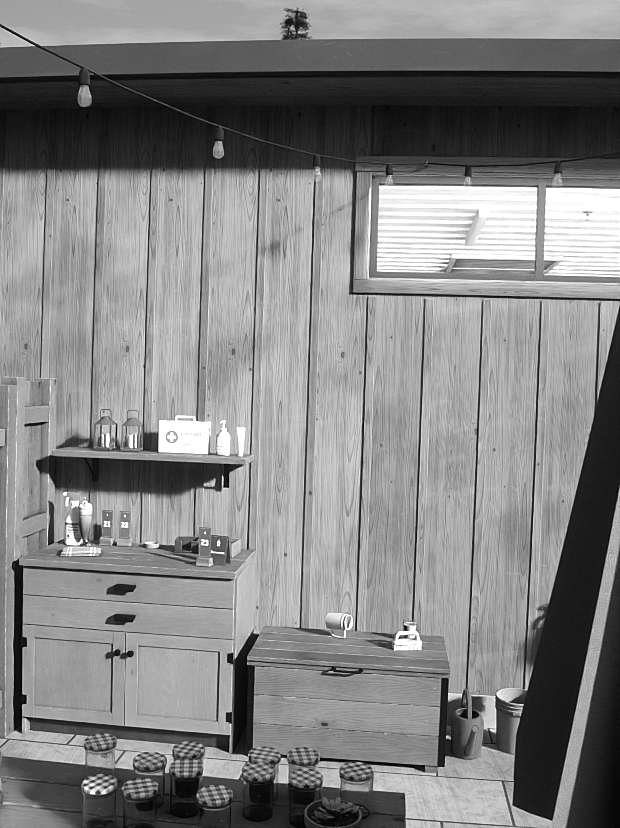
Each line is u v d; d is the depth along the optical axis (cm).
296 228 437.2
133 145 445.6
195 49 394.4
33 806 197.5
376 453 435.9
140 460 450.0
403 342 432.8
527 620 429.7
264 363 441.1
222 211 441.3
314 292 436.4
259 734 386.7
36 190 452.3
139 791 184.6
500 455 428.9
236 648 393.9
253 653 389.2
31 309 454.4
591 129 419.3
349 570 439.2
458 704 434.1
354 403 436.5
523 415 427.1
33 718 409.4
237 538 431.8
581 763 117.3
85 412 452.6
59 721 407.9
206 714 393.1
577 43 374.9
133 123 445.3
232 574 386.5
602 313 420.7
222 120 439.9
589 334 422.3
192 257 443.7
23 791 204.2
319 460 439.3
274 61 390.4
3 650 397.6
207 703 392.9
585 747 117.7
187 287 444.5
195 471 446.8
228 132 439.8
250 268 440.5
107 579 395.8
